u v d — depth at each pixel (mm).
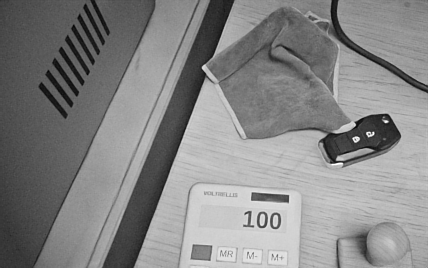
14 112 375
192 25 603
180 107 597
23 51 369
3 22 341
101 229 478
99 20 473
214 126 491
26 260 439
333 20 526
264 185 462
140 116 539
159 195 591
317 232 441
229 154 476
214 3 644
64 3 408
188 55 583
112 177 504
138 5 552
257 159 474
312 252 432
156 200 584
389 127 479
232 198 435
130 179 503
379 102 509
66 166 473
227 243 418
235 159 474
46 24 390
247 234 421
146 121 537
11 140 379
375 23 560
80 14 436
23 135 393
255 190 439
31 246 442
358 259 413
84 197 493
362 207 453
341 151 463
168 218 444
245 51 503
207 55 667
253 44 504
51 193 456
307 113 466
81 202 491
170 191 457
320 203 454
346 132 474
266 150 479
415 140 488
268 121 481
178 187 459
